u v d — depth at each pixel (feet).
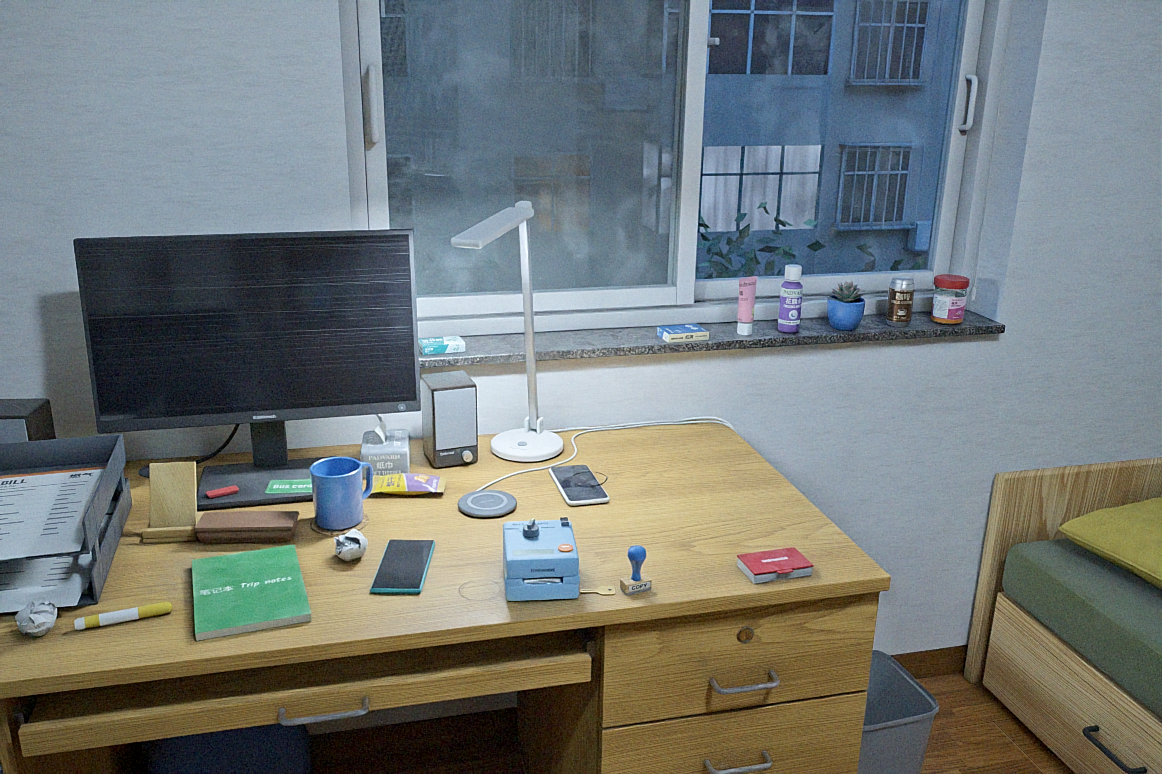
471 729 7.429
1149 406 7.998
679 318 7.195
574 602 4.682
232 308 5.564
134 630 4.415
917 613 8.113
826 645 5.074
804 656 5.063
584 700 5.207
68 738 4.257
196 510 5.297
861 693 5.232
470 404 6.048
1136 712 6.509
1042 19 6.765
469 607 4.629
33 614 4.306
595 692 4.955
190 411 5.641
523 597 4.657
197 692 4.539
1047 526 7.908
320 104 5.840
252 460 6.210
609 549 5.176
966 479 7.801
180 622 4.480
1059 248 7.333
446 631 4.459
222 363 5.621
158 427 5.622
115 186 5.723
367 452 5.895
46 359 5.931
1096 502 7.948
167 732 4.357
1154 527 7.045
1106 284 7.530
